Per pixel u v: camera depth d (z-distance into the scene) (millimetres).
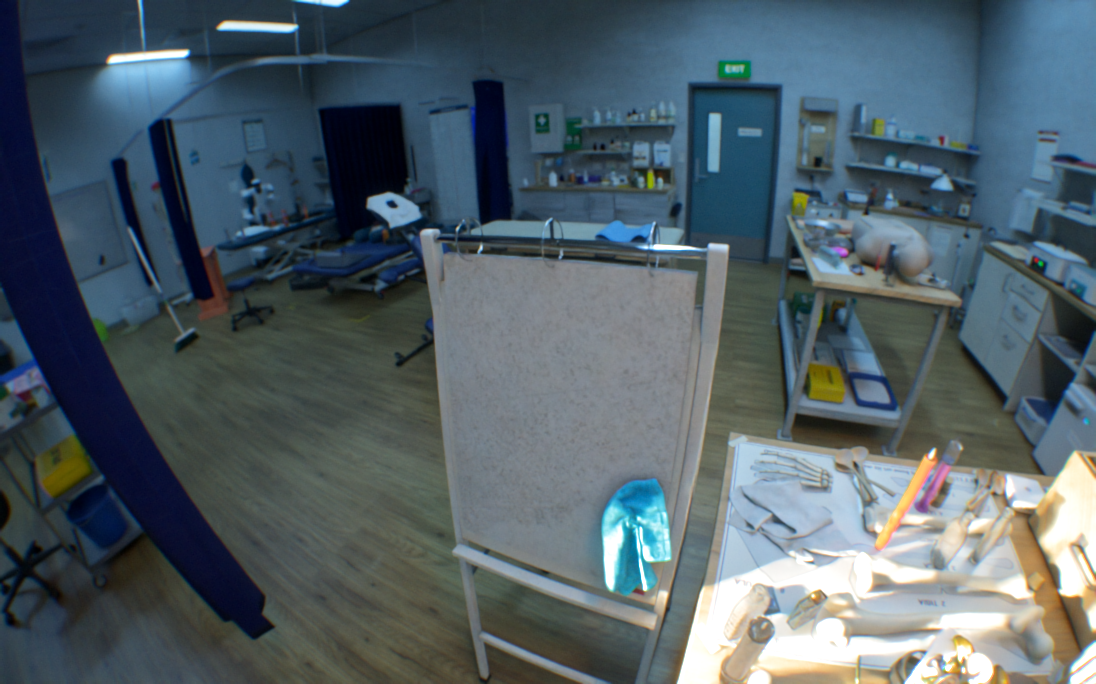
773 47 3664
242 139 5330
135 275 4158
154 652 913
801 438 2016
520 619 1270
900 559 581
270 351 3209
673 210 4457
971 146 3028
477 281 673
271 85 5531
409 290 4407
